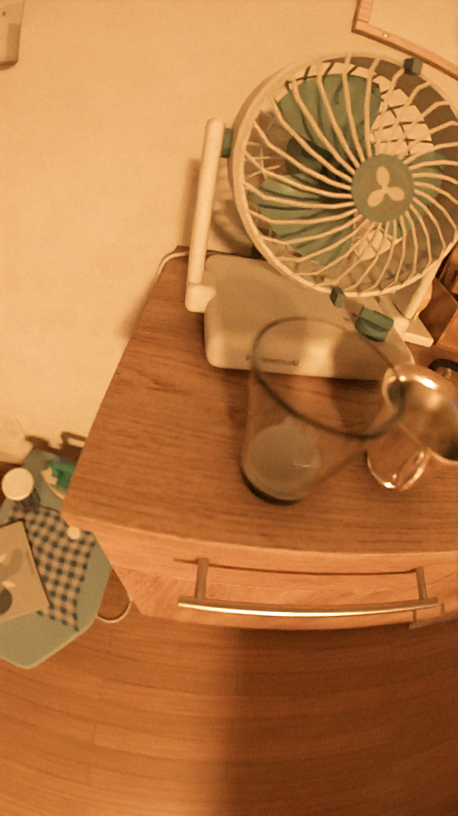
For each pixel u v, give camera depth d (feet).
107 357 2.157
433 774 1.341
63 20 0.682
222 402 0.883
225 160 1.225
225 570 0.897
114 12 0.688
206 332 0.920
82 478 0.675
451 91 0.761
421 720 1.916
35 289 1.793
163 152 1.212
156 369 0.932
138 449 0.749
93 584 2.265
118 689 2.137
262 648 2.586
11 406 2.700
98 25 0.732
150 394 0.866
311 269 0.954
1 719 1.606
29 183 1.307
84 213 1.443
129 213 1.441
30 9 0.592
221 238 1.510
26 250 1.598
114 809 1.198
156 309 1.133
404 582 1.005
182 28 0.769
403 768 1.508
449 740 1.637
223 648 2.557
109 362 2.189
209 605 0.725
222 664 2.445
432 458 0.580
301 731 1.978
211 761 1.731
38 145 1.160
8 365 2.308
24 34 0.697
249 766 1.706
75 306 1.873
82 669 2.201
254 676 2.382
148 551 0.829
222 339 0.859
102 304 1.852
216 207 1.395
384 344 0.945
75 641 2.374
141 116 1.085
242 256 1.552
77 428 2.810
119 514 0.636
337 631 2.732
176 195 1.365
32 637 1.854
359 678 2.362
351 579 0.933
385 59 0.394
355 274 0.954
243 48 0.831
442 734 1.722
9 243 1.562
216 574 0.946
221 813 1.295
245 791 1.497
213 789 1.504
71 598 2.146
